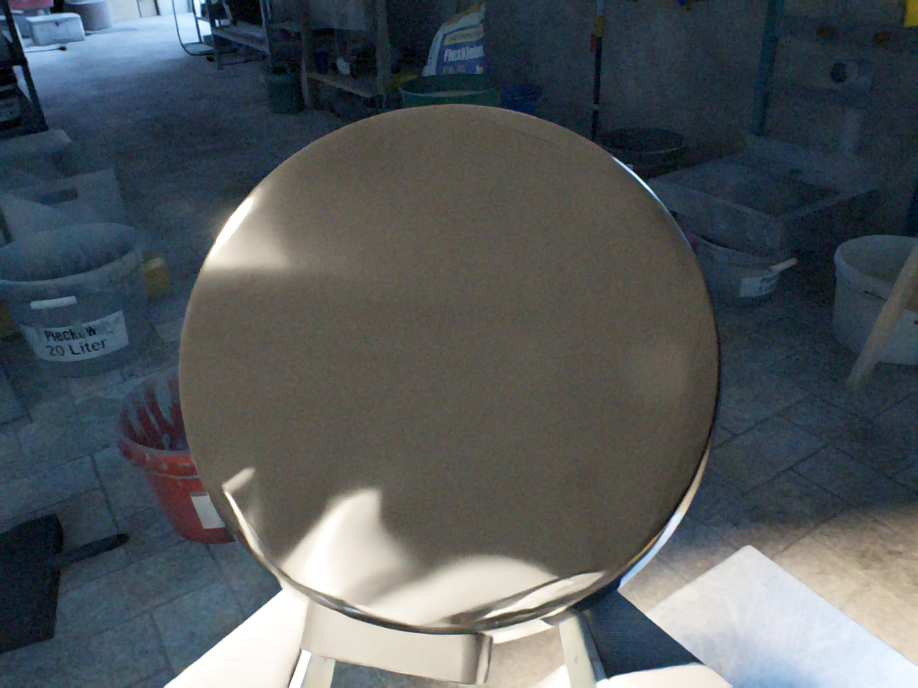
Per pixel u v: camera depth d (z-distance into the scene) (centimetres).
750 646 40.2
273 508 8.6
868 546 125.7
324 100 417.9
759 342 182.6
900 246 183.3
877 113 206.5
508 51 333.1
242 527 8.5
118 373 184.6
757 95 218.0
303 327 9.1
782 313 194.2
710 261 196.0
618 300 9.0
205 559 130.4
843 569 121.8
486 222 9.3
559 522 8.4
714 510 134.6
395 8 402.4
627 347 8.8
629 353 8.8
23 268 189.4
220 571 127.9
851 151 206.1
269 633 9.6
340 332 9.1
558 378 8.8
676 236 9.1
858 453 146.0
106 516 140.9
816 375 169.4
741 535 129.2
